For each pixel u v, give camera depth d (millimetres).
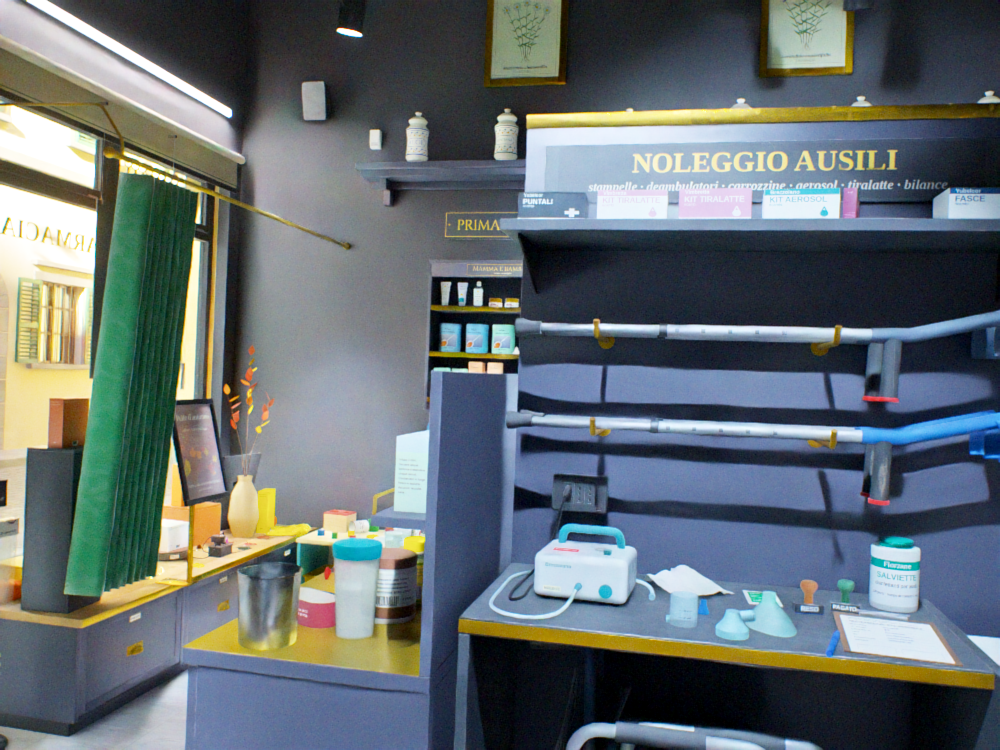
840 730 1698
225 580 4041
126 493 3166
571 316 1828
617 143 1810
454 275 4646
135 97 4197
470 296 4861
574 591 1487
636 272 1798
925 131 1675
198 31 4702
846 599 1536
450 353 4653
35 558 3133
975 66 4302
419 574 1758
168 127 4370
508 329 4631
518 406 1851
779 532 1728
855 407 1699
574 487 1769
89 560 3067
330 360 5065
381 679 1366
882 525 1685
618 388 1804
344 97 5064
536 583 1552
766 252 1740
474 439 1575
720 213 1583
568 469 1825
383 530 4940
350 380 5035
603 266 1814
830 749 1701
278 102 5160
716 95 4586
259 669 1414
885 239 1543
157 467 3323
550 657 1829
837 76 4449
